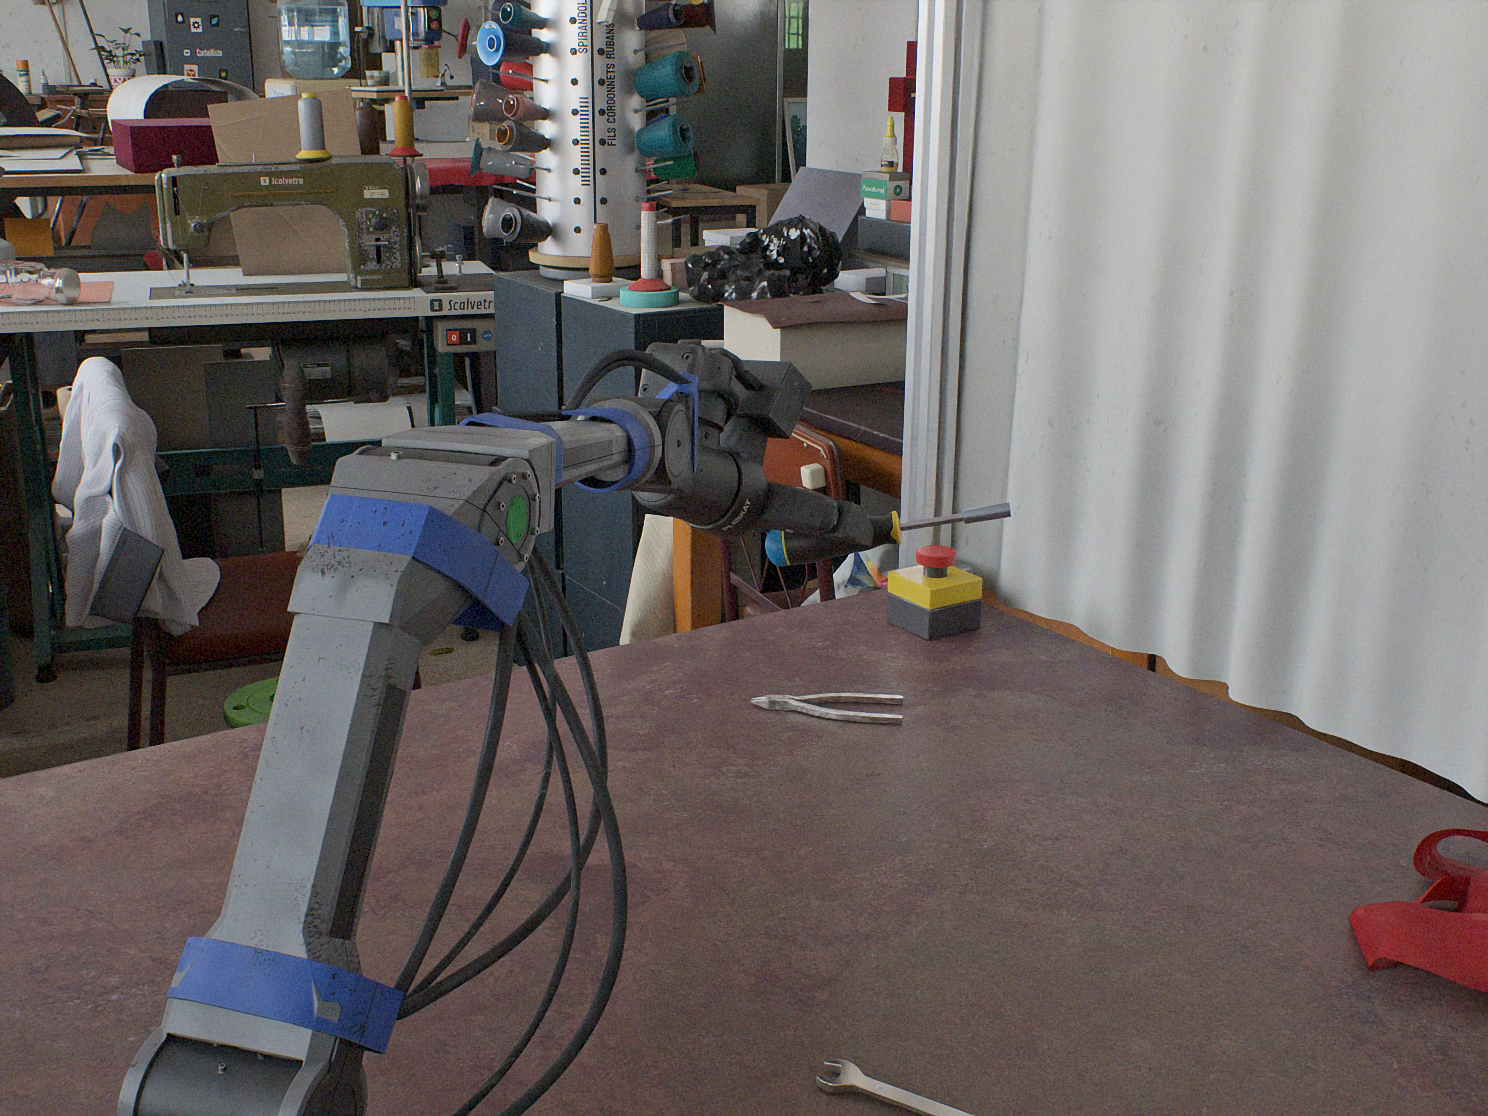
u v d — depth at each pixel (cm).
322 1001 68.4
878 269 320.9
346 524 75.4
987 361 172.7
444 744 139.4
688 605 287.8
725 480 114.0
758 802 129.4
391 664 73.1
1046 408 165.2
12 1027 99.3
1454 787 174.7
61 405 375.9
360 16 1271.0
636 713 146.2
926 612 163.9
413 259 355.1
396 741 74.2
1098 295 159.5
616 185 316.1
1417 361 129.5
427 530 74.6
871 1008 102.0
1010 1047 98.2
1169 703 149.4
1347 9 129.7
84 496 226.4
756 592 246.1
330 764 71.2
